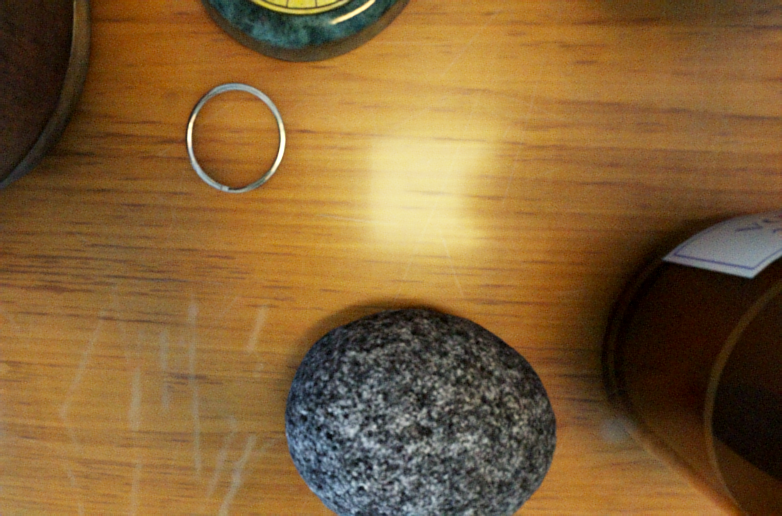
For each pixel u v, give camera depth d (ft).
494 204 0.579
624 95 0.546
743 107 0.538
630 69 0.541
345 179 0.589
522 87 0.554
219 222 0.611
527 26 0.543
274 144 0.589
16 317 0.658
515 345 0.605
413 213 0.589
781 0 0.517
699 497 0.618
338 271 0.609
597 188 0.565
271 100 0.573
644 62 0.539
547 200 0.572
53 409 0.677
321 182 0.592
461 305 0.603
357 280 0.609
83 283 0.641
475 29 0.548
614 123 0.552
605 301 0.587
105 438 0.678
